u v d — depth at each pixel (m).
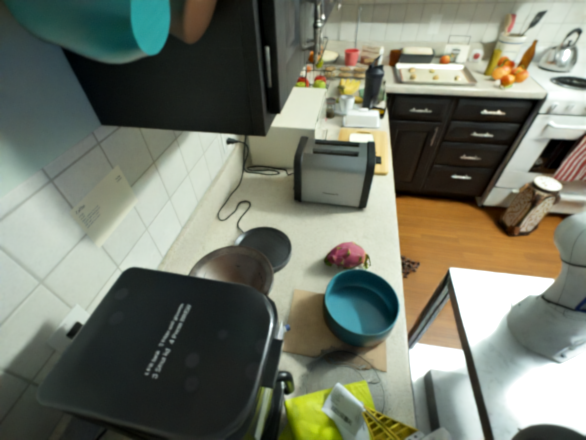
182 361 0.331
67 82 0.441
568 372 0.746
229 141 1.029
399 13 2.005
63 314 0.479
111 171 0.542
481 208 2.287
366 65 2.061
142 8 0.213
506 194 2.096
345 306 0.723
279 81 0.420
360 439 0.522
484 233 2.100
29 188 0.403
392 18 2.032
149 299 0.390
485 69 1.824
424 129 1.928
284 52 0.428
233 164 1.096
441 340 1.567
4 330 0.393
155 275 0.418
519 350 0.788
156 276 0.417
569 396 0.708
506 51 1.890
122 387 0.314
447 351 1.383
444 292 1.029
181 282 0.408
